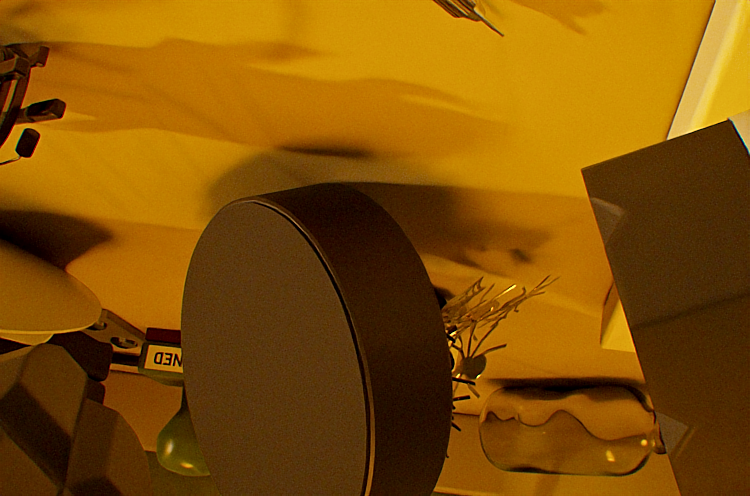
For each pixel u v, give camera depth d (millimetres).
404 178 241
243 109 216
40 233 336
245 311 245
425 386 221
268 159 242
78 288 321
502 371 441
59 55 203
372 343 213
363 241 222
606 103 189
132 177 269
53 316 296
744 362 52
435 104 201
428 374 221
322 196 233
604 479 542
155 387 600
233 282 247
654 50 168
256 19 178
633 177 58
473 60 181
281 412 241
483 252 286
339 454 225
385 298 217
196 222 299
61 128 242
